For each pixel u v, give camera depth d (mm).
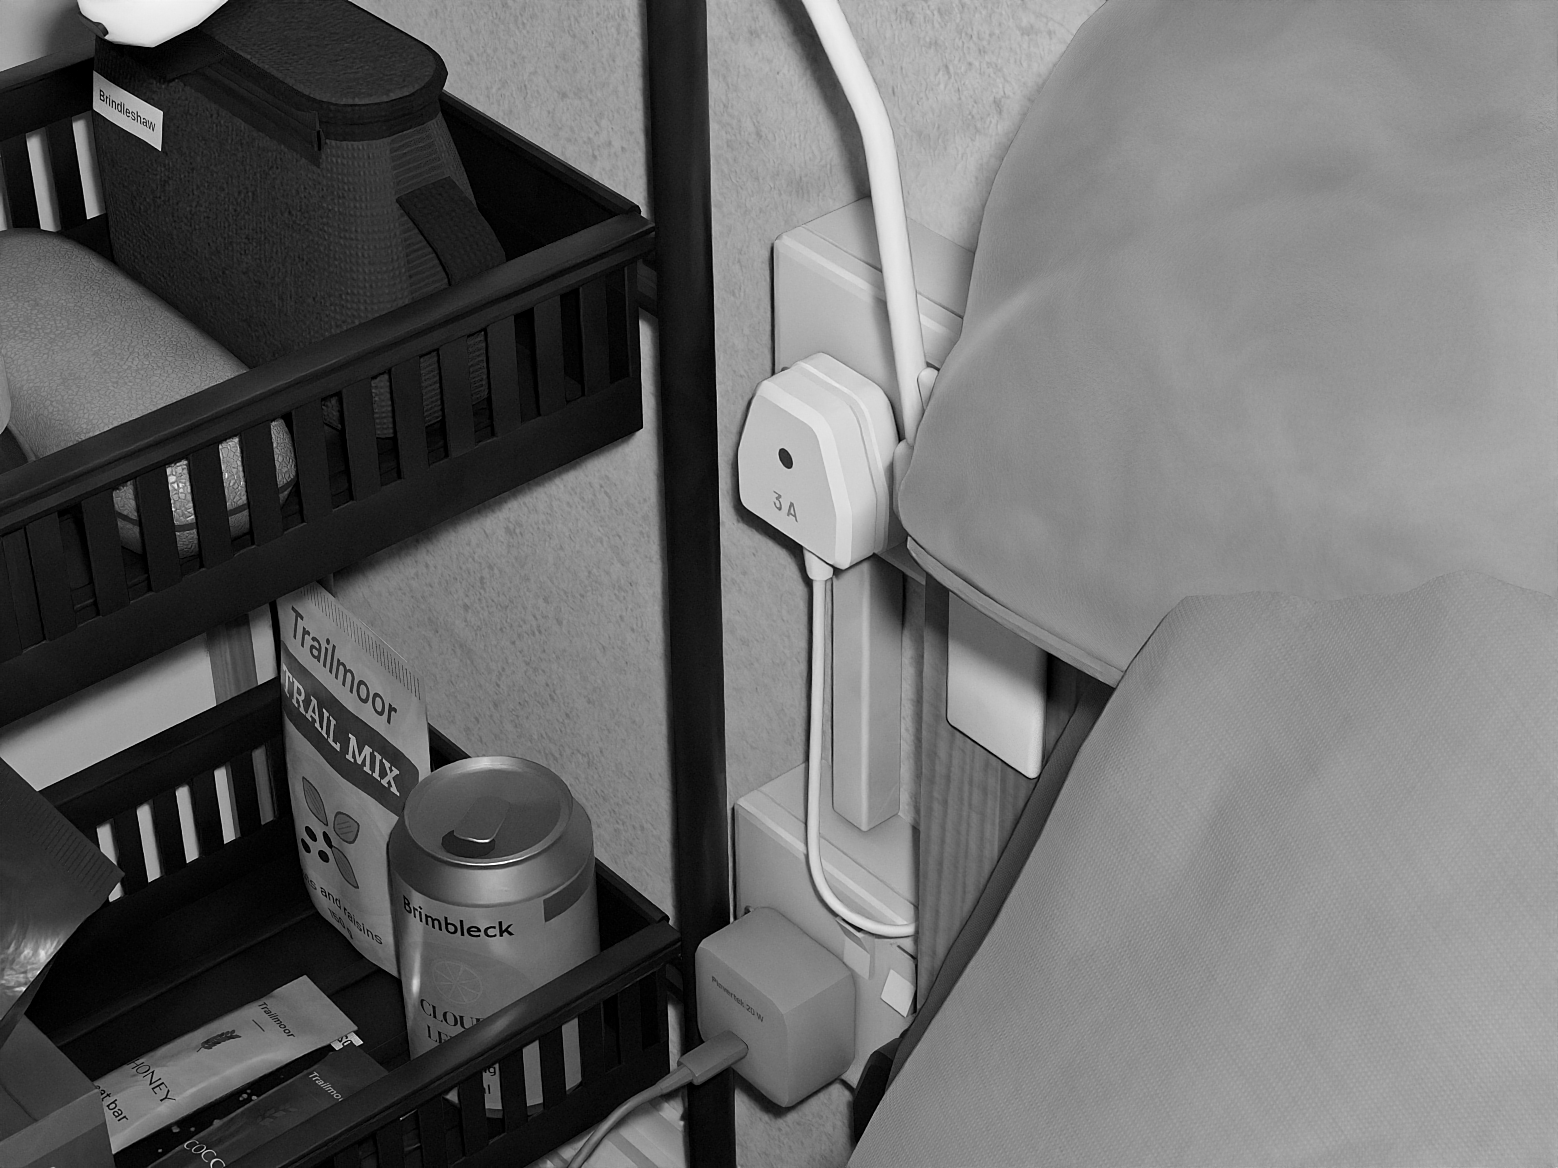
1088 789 523
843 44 721
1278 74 529
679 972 1084
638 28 964
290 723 1140
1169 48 549
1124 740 519
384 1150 1026
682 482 940
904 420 770
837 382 881
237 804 1176
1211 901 490
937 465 589
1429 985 448
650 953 1055
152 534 849
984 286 588
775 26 912
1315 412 498
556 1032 1057
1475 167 496
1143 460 529
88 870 911
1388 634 492
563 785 1056
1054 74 582
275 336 939
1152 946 497
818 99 909
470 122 956
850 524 879
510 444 921
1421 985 449
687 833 1019
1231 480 512
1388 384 489
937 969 888
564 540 1123
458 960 1041
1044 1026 505
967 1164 497
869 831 1019
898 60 875
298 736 1136
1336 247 500
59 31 1092
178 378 902
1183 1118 467
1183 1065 474
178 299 980
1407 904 457
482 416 954
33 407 900
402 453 895
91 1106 957
